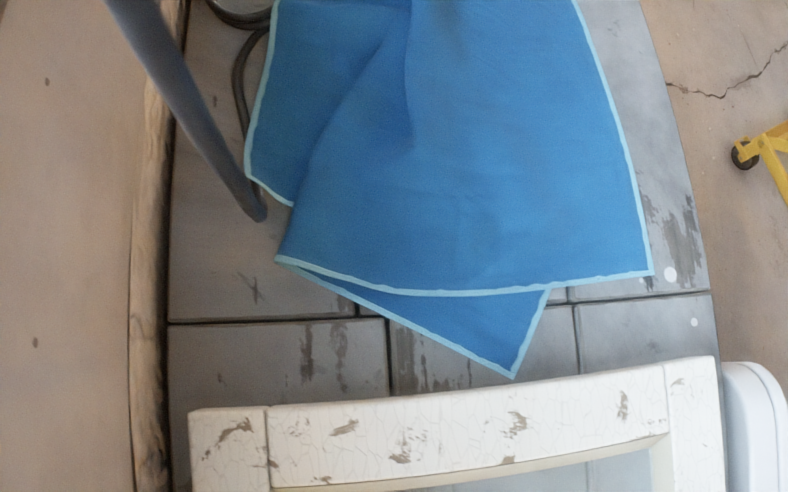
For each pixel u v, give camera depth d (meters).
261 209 0.203
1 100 0.141
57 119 0.180
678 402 0.287
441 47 0.342
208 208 0.315
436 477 0.267
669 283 0.337
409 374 0.305
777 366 1.144
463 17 0.367
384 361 0.306
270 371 0.297
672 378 0.290
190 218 0.313
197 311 0.300
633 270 0.335
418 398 0.275
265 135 0.326
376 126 0.336
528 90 0.358
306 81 0.341
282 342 0.302
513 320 0.318
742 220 1.228
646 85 0.374
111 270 0.235
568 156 0.349
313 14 0.330
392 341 0.310
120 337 0.241
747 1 1.447
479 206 0.331
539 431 0.275
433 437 0.269
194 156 0.322
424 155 0.315
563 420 0.278
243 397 0.292
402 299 0.314
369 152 0.331
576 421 0.279
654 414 0.284
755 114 1.323
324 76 0.344
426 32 0.335
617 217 0.343
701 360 0.295
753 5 1.447
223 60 0.340
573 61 0.369
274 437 0.261
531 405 0.278
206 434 0.257
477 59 0.359
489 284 0.321
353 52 0.349
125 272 0.253
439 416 0.272
